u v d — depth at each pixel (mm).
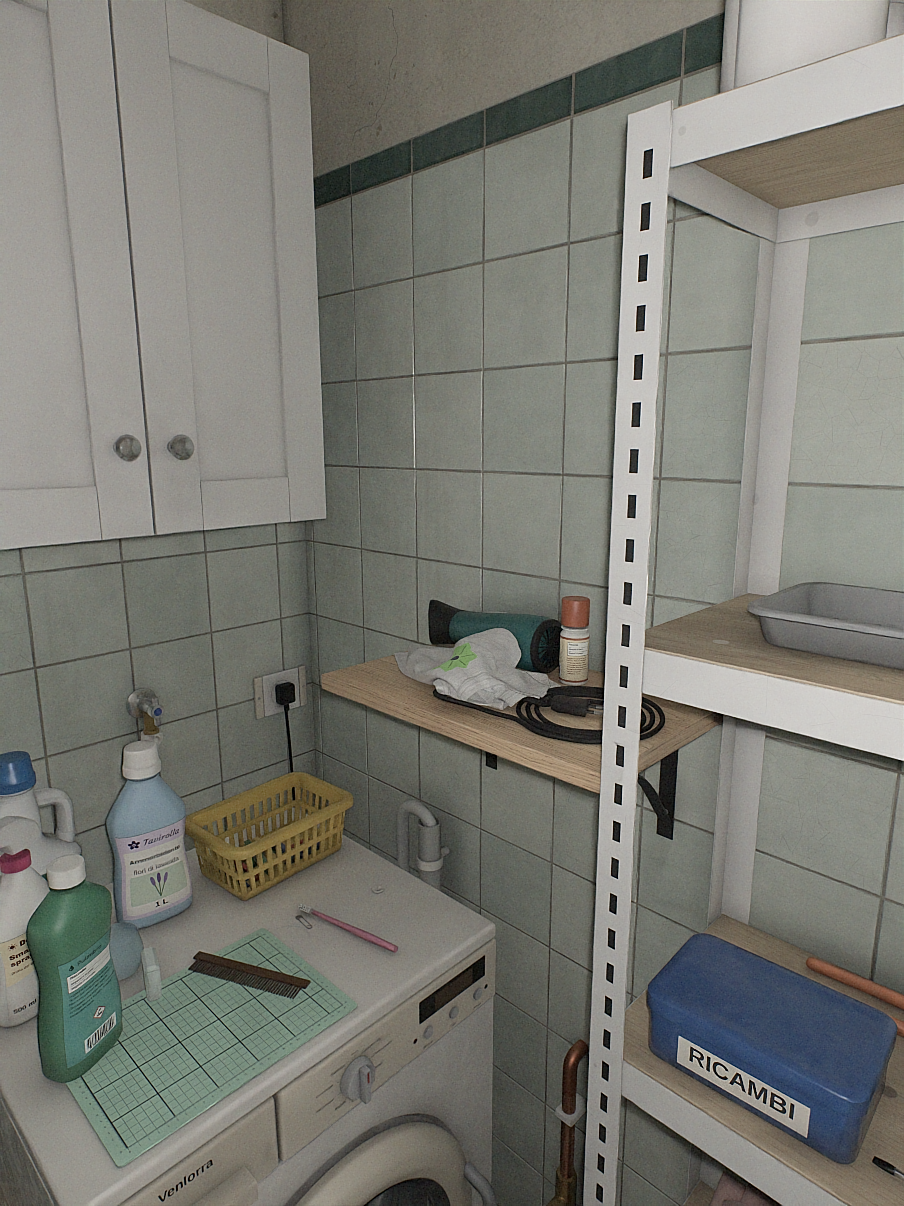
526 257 1030
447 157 1099
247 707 1463
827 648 619
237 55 1014
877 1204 601
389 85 1162
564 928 1171
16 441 897
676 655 636
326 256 1325
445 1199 1061
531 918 1219
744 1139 660
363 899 1163
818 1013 708
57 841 1058
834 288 771
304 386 1163
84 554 1203
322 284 1344
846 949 867
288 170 1091
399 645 1348
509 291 1059
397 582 1325
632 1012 803
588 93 927
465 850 1307
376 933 1083
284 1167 876
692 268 872
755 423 834
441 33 1077
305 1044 885
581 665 981
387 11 1142
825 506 810
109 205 926
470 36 1042
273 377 1131
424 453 1228
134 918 1084
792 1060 653
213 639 1389
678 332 895
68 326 920
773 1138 658
